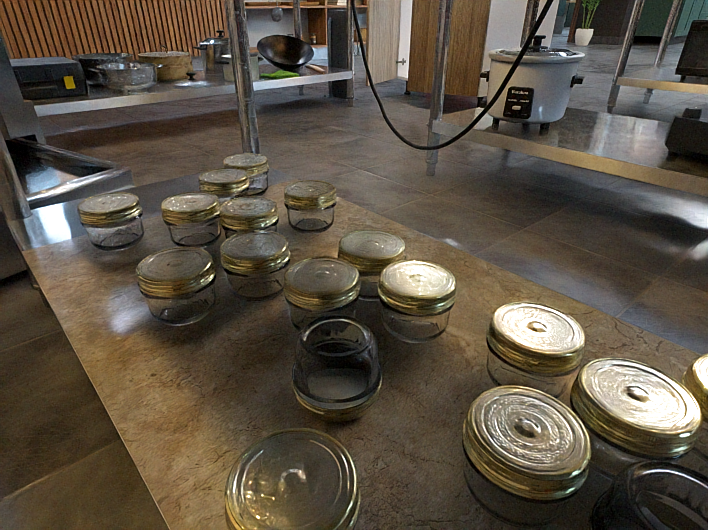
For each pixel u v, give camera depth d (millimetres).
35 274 684
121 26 3628
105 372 505
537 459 326
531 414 362
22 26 3241
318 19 4845
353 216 868
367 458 409
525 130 1444
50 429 688
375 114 2583
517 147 1372
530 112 1382
